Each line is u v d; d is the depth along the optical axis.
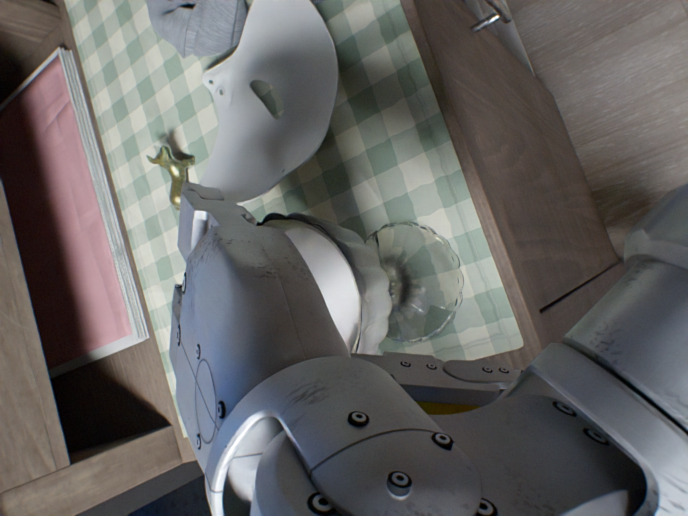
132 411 0.591
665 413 0.113
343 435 0.114
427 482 0.104
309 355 0.151
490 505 0.109
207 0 0.459
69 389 0.652
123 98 0.570
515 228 0.480
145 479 0.514
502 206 0.469
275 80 0.454
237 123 0.484
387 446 0.110
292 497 0.103
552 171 0.758
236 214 0.224
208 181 0.480
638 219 1.118
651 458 0.108
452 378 0.180
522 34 1.218
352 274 0.281
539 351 0.363
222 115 0.490
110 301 0.575
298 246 0.299
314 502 0.102
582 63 1.157
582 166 1.168
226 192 0.465
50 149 0.618
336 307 0.288
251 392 0.136
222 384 0.154
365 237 0.427
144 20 0.547
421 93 0.396
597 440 0.129
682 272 0.122
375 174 0.419
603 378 0.119
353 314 0.282
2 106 0.668
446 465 0.110
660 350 0.115
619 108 1.125
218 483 0.132
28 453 0.435
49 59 0.611
